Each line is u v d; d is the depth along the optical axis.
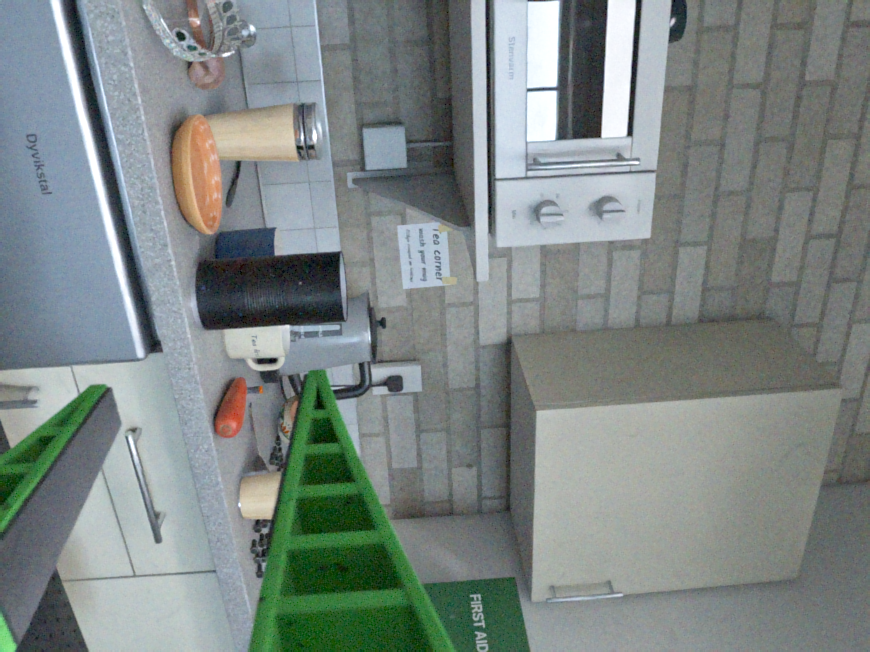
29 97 0.814
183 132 0.920
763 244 1.630
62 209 0.872
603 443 1.458
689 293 1.673
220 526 1.099
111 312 0.935
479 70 1.043
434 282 1.620
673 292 1.670
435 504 1.900
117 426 0.165
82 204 0.871
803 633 1.535
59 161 0.847
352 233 1.562
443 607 1.495
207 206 1.042
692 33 1.422
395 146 1.450
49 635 0.945
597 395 1.450
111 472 1.092
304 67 1.400
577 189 1.144
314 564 0.112
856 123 1.520
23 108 0.819
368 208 1.540
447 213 1.275
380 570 0.113
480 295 1.644
